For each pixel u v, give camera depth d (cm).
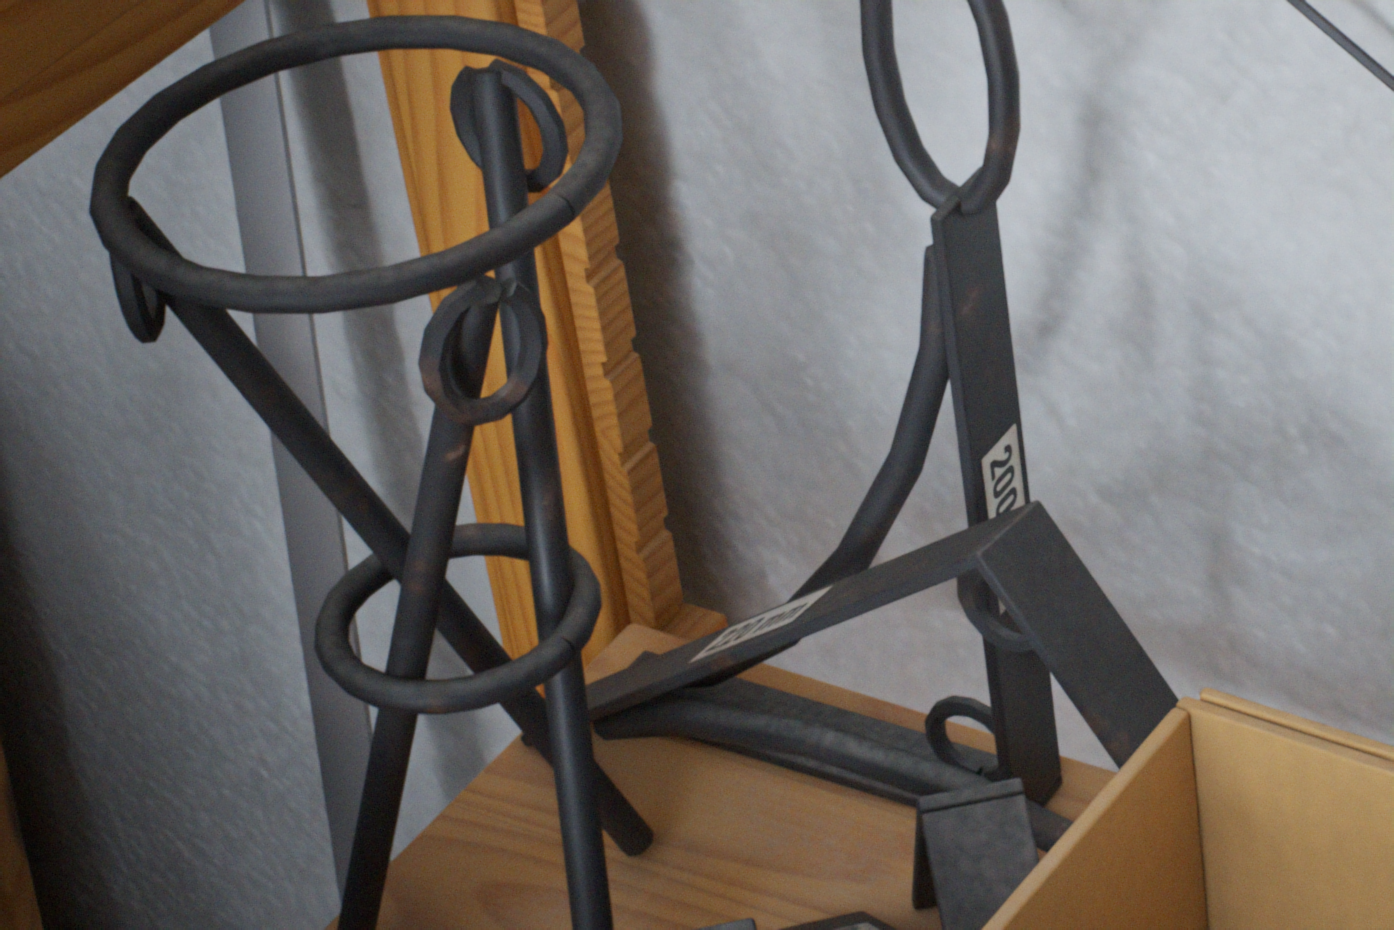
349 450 128.7
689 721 108.2
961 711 107.4
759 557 121.7
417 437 126.7
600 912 99.8
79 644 142.6
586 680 114.4
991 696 105.0
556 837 109.0
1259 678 113.8
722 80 111.4
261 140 117.3
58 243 130.3
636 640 115.8
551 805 110.1
